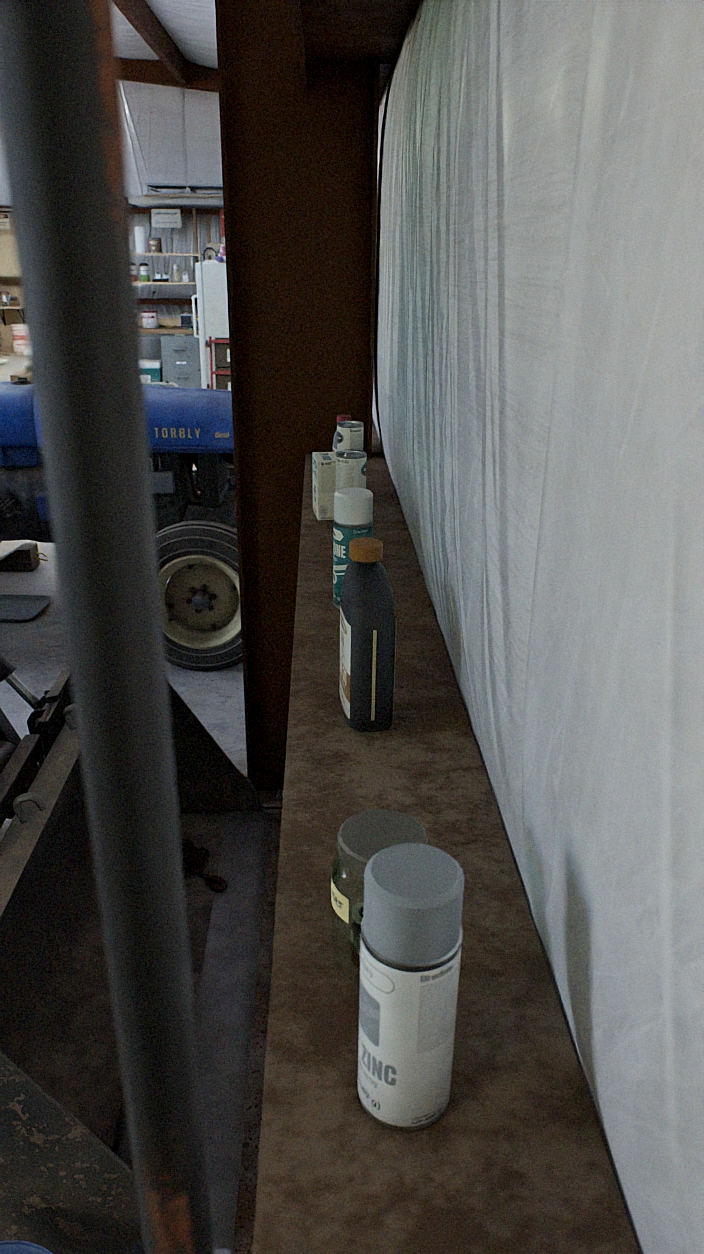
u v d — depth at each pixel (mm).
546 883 669
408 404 1526
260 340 2516
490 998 720
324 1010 706
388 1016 570
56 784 2016
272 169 2344
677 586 392
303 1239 543
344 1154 594
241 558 2699
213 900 2587
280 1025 692
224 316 8694
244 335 2509
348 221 2401
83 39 185
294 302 2478
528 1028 692
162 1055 297
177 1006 294
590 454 522
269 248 2421
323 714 1158
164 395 4093
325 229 2407
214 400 4084
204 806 2985
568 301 563
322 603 1523
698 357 371
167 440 4079
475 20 877
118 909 273
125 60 9791
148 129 10234
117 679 240
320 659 1314
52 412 213
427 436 1261
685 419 384
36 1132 1504
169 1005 292
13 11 180
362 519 1431
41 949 2214
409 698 1202
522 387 690
